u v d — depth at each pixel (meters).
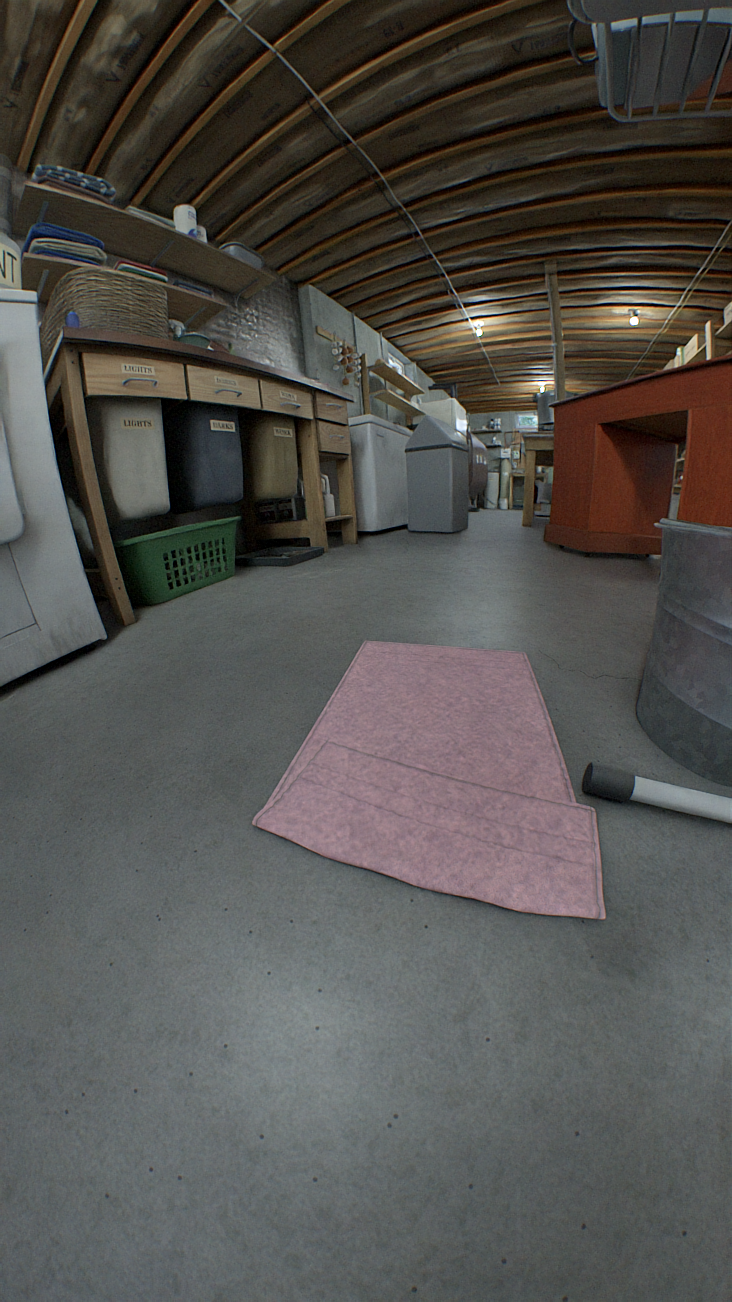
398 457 2.193
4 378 0.358
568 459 1.201
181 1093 0.083
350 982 0.150
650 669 0.293
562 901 0.166
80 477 0.676
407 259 1.450
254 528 1.838
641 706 0.315
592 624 0.591
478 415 5.796
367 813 0.270
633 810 0.219
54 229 0.445
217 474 1.057
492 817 0.247
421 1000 0.134
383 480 2.066
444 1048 0.106
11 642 0.521
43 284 0.587
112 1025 0.111
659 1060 0.060
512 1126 0.060
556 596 0.768
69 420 0.601
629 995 0.100
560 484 1.306
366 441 1.862
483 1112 0.070
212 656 0.613
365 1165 0.054
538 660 0.484
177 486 1.130
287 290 1.687
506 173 0.617
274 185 0.787
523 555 1.299
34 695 0.524
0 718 0.449
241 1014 0.131
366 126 0.456
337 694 0.454
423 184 0.775
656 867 0.166
